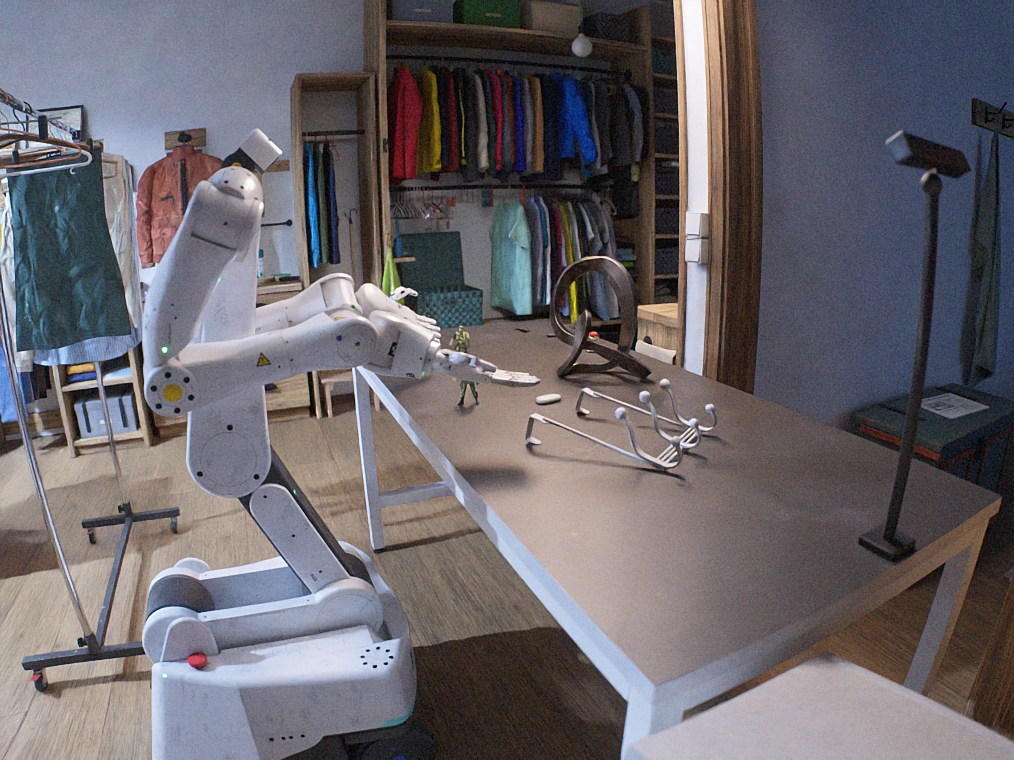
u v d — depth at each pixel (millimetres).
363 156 3613
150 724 1282
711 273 1589
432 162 3570
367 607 1225
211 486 1043
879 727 439
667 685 530
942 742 420
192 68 3213
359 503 2583
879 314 1963
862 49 1676
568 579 703
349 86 3504
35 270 1592
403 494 2178
